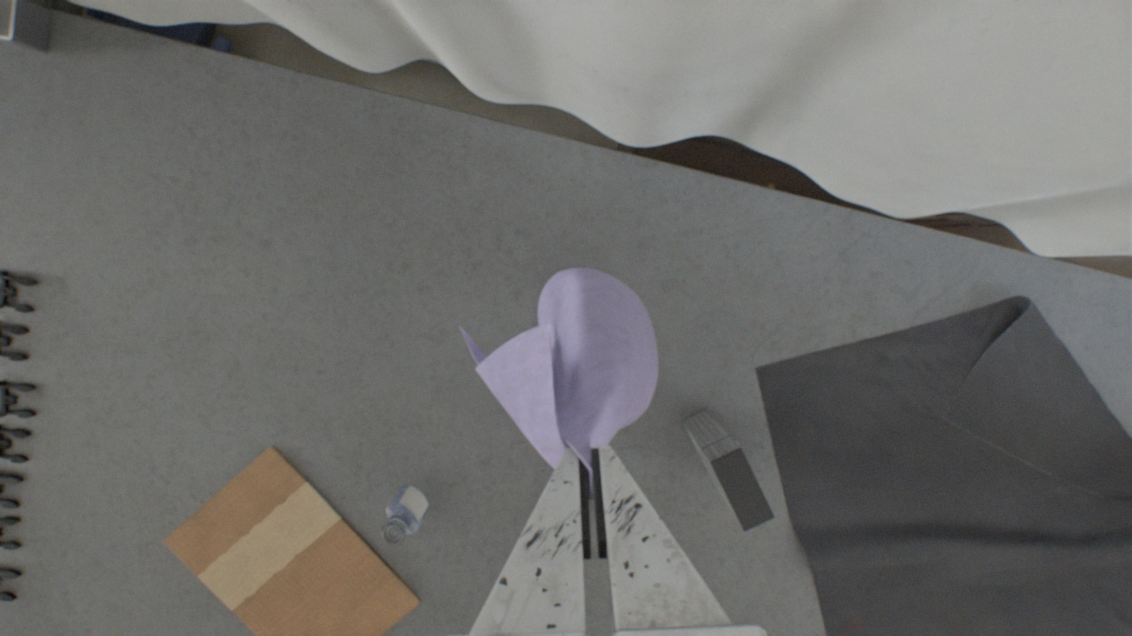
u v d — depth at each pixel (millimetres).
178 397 577
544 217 553
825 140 439
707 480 588
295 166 547
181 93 538
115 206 552
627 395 226
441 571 601
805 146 474
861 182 478
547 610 118
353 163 547
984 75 264
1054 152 298
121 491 590
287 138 544
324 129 542
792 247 557
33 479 588
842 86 340
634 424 580
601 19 280
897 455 583
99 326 567
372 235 555
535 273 560
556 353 354
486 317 566
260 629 607
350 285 562
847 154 445
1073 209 449
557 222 554
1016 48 235
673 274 560
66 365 573
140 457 585
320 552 595
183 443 583
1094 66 225
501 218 553
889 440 581
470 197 551
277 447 584
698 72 333
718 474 466
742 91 402
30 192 550
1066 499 588
